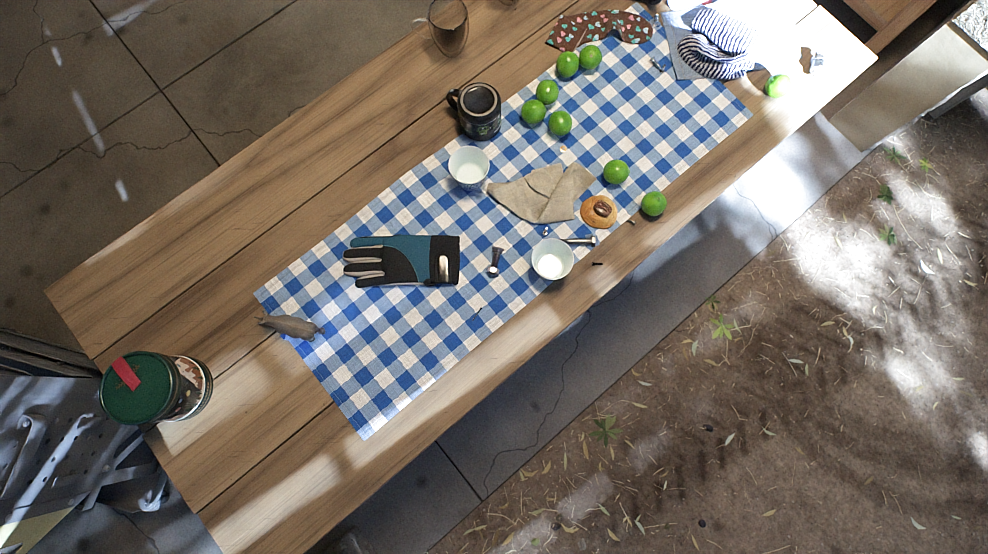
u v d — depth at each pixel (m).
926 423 1.836
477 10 1.249
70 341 1.859
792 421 1.831
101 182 1.989
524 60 1.222
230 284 1.098
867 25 2.181
